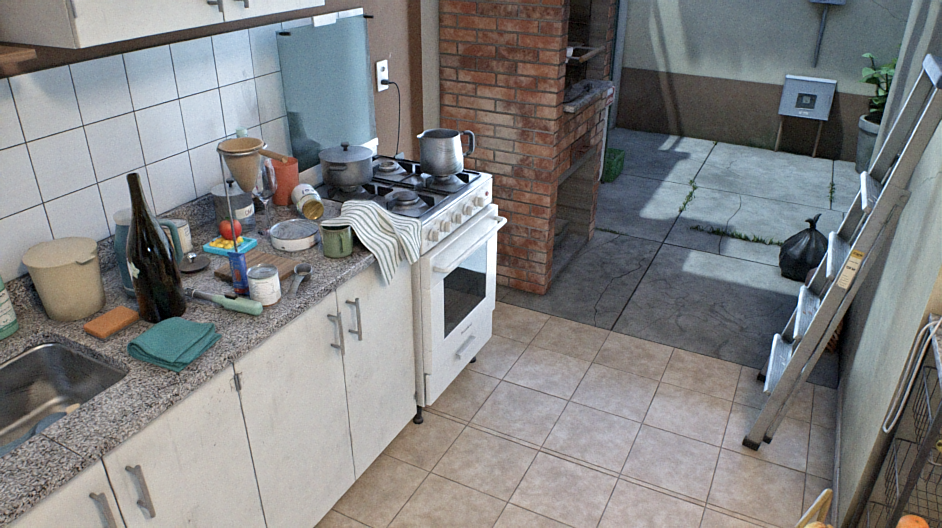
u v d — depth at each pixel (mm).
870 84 5104
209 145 2020
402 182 2430
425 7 2940
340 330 1810
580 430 2526
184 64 1871
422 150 2385
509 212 3312
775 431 2364
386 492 2247
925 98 2062
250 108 2137
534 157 3122
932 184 1862
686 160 5359
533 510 2180
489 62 3028
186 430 1429
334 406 1942
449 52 3100
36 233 1590
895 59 4819
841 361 2875
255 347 1575
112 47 1669
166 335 1464
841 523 1988
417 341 2344
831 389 2742
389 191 2296
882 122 3370
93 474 1232
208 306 1618
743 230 4159
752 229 4174
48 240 1622
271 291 1598
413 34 2903
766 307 3331
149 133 1819
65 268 1484
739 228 4185
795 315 2586
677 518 2148
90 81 1629
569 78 3599
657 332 3128
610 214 4367
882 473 1849
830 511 2164
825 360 2926
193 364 1407
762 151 5597
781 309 3315
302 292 1682
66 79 1572
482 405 2659
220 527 1596
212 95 1987
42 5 1289
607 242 3994
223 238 1919
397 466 2355
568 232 4017
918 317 1671
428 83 3107
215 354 1440
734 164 5286
